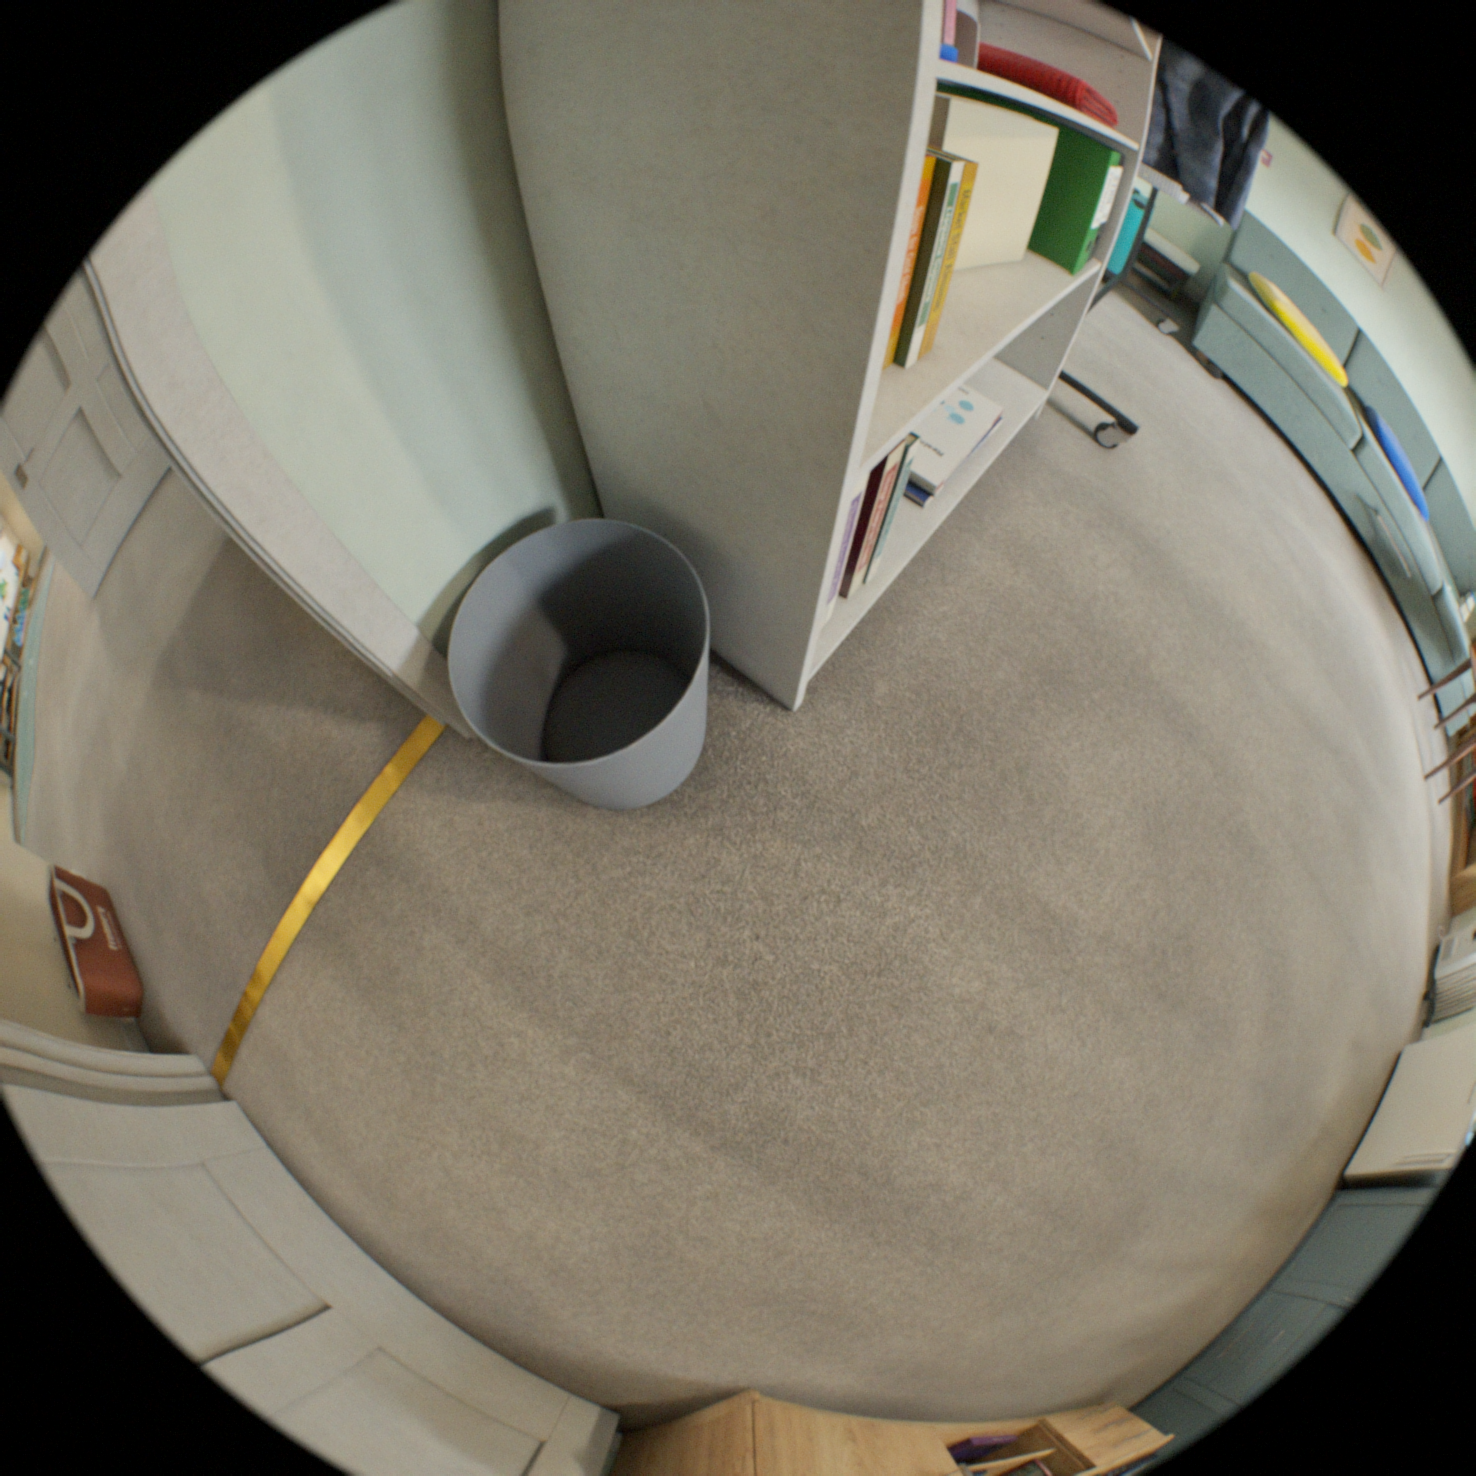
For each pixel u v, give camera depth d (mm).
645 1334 576
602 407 509
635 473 581
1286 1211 494
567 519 698
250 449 269
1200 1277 498
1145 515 956
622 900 770
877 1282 612
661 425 478
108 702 845
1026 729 835
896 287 244
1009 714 841
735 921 765
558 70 127
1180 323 1097
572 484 659
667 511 607
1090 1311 538
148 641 886
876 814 802
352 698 841
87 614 940
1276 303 679
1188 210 874
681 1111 697
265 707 837
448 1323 529
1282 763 825
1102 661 867
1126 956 745
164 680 856
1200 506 978
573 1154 674
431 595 582
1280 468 1068
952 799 808
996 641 871
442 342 370
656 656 852
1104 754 826
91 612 940
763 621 672
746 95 143
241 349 202
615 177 238
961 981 743
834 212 206
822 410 348
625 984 741
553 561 641
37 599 1089
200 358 163
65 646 916
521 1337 551
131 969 643
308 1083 670
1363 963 694
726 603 699
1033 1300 572
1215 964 733
